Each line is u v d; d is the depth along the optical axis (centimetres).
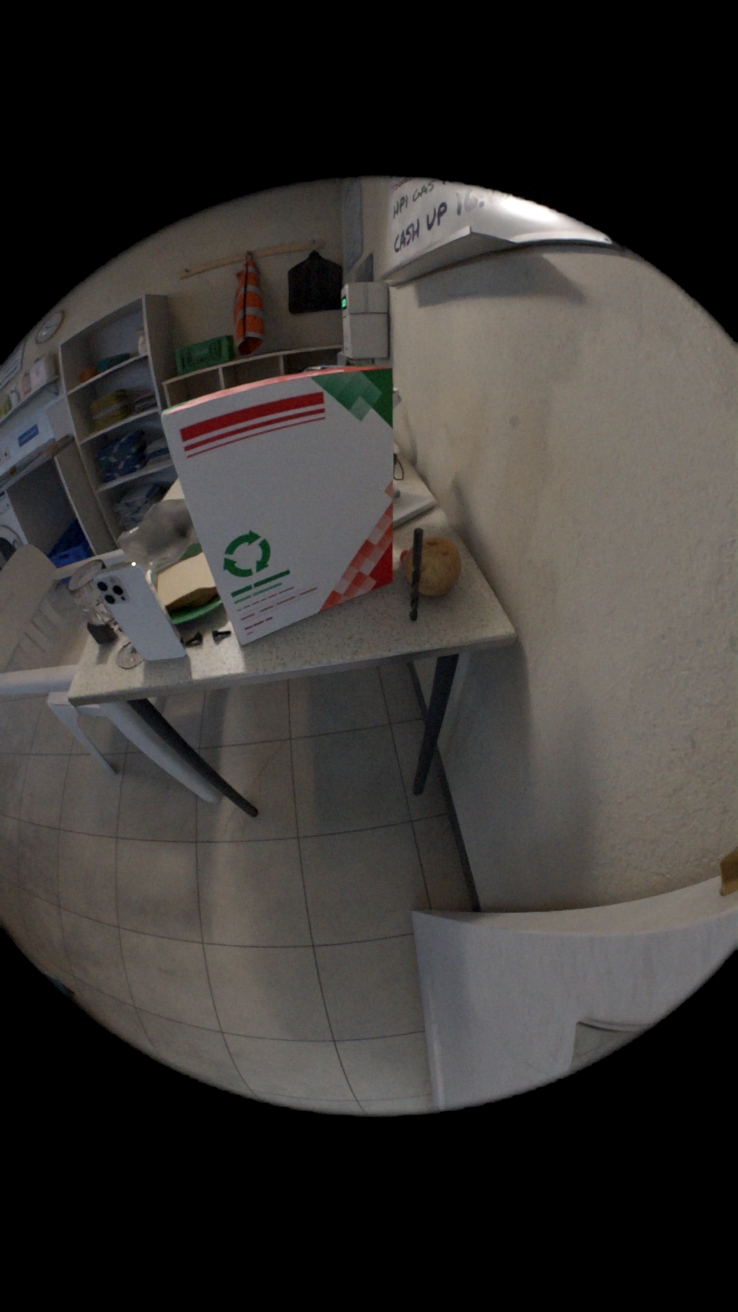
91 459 149.9
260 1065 39.6
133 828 90.1
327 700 123.9
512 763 51.0
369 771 106.9
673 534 17.8
